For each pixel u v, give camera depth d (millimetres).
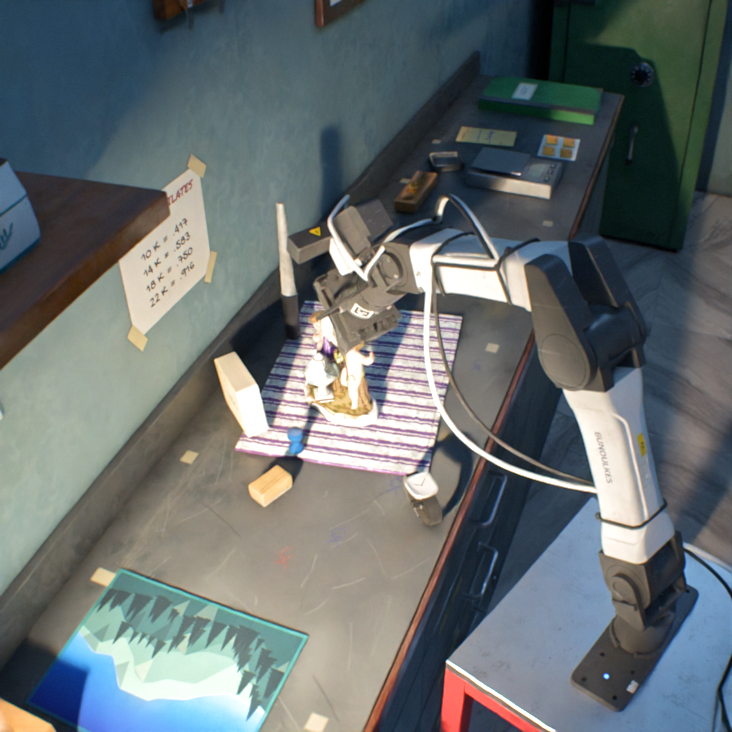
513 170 1754
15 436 883
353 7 1429
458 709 949
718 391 2616
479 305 1445
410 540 1052
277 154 1331
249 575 1014
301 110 1374
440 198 870
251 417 1172
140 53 930
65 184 703
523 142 1974
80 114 861
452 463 1155
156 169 1025
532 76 3234
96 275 619
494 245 816
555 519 2230
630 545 809
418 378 1290
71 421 977
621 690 853
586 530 1042
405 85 1834
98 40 853
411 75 1856
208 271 1210
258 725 853
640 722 832
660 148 2997
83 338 965
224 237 1233
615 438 772
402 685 1075
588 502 1078
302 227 1491
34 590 939
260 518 1085
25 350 870
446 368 916
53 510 977
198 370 1215
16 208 586
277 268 1421
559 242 780
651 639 862
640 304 2998
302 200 1464
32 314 559
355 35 1507
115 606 974
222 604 980
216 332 1279
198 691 885
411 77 1860
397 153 1834
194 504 1105
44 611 965
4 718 776
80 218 652
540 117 2099
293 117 1352
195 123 1082
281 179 1367
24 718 777
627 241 3347
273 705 875
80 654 920
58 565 978
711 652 893
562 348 746
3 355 539
